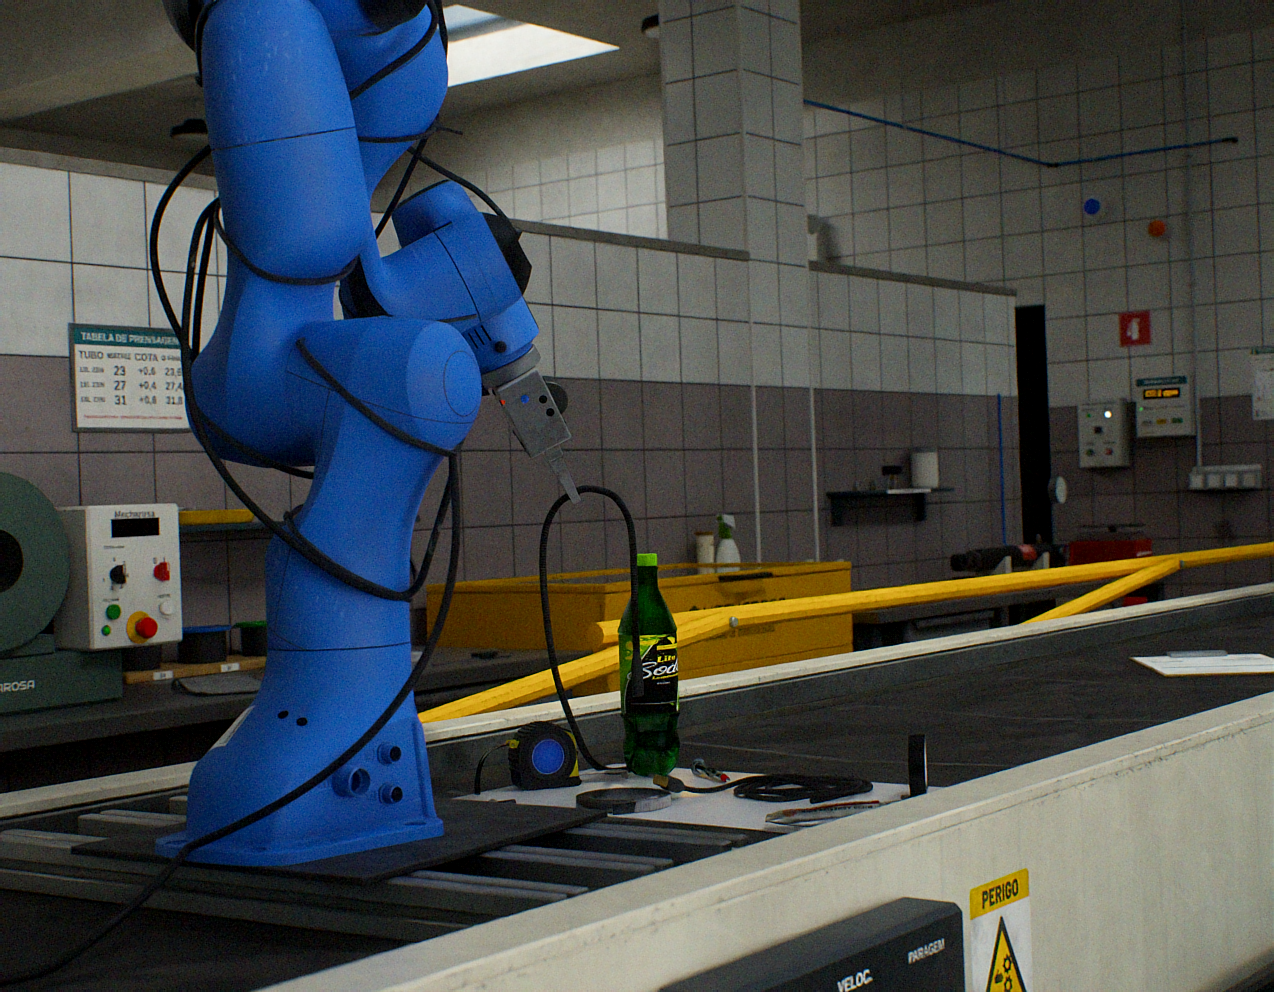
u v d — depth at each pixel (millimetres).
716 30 6182
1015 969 1501
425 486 1469
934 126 9146
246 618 4450
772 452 6206
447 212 1829
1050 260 8791
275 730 1405
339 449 1420
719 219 6190
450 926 1273
